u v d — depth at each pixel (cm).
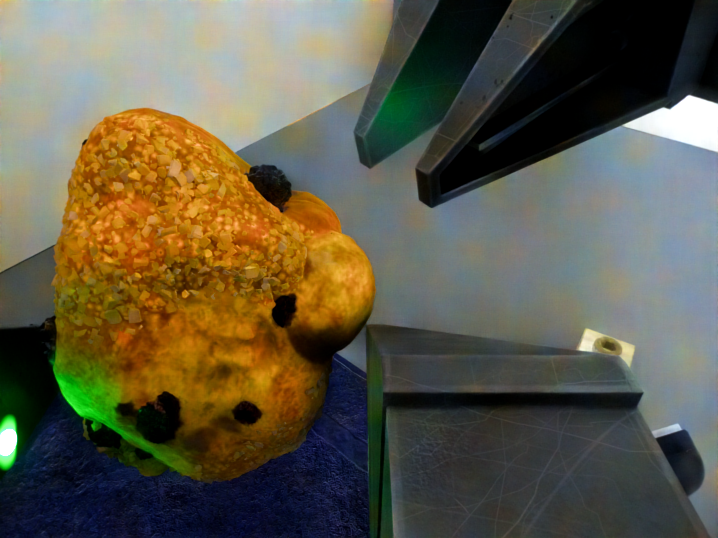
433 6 13.6
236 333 11.7
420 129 15.6
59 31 48.3
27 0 45.3
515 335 46.3
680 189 63.7
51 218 55.2
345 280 11.9
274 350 12.2
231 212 10.7
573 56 14.2
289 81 74.3
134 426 12.3
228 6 61.3
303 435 13.5
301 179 66.3
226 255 10.8
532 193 63.4
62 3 47.5
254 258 11.1
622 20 13.6
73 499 35.1
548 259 54.0
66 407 40.6
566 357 5.3
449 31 14.2
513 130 13.3
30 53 47.2
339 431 38.8
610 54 14.7
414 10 14.0
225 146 12.8
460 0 13.9
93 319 11.1
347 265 12.0
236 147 71.6
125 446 13.3
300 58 74.1
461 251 55.2
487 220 59.3
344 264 12.0
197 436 12.5
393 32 14.3
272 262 11.2
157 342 11.4
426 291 50.6
